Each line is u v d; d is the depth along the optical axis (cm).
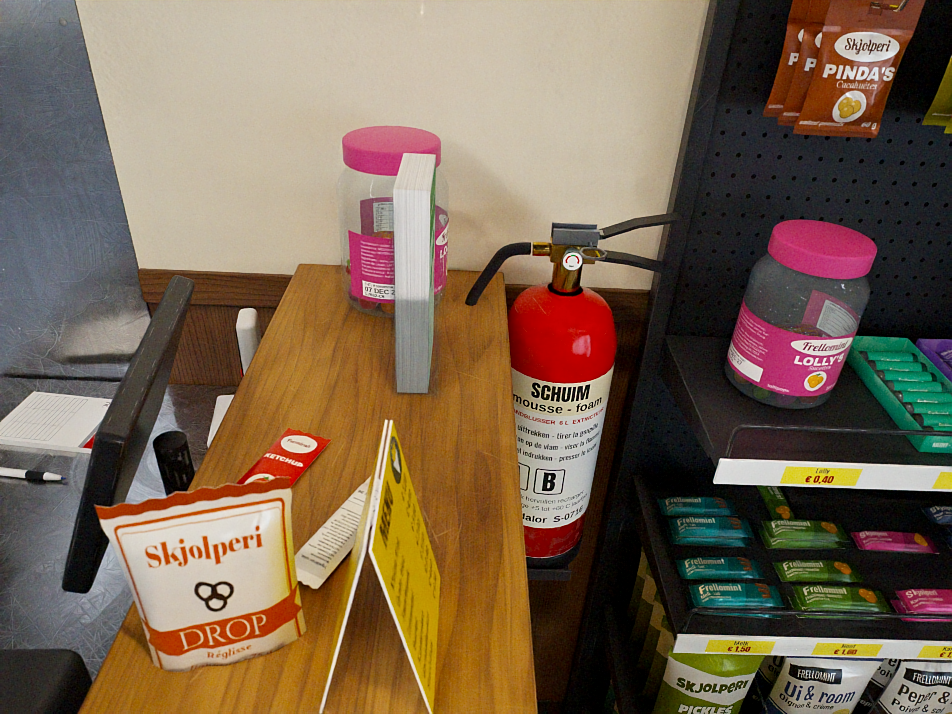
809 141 82.9
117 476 54.2
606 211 91.6
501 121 85.3
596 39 80.3
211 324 100.7
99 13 78.6
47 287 97.3
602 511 121.5
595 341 84.1
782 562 96.2
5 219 91.9
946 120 77.5
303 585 50.6
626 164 88.2
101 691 43.2
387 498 39.5
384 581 36.3
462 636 47.7
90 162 87.8
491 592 50.8
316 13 78.7
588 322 83.6
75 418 96.2
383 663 45.7
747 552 98.8
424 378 68.8
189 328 101.0
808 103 68.1
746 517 104.6
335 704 43.2
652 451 109.0
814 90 67.3
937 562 99.0
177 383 106.3
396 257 62.3
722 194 86.4
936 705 102.7
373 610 49.1
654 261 85.2
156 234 93.1
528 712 43.4
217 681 44.1
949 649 87.9
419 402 69.7
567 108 84.5
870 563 98.2
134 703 42.7
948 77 74.7
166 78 82.4
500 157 87.7
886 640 87.3
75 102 83.8
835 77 66.0
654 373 99.6
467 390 71.8
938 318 96.1
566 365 83.8
